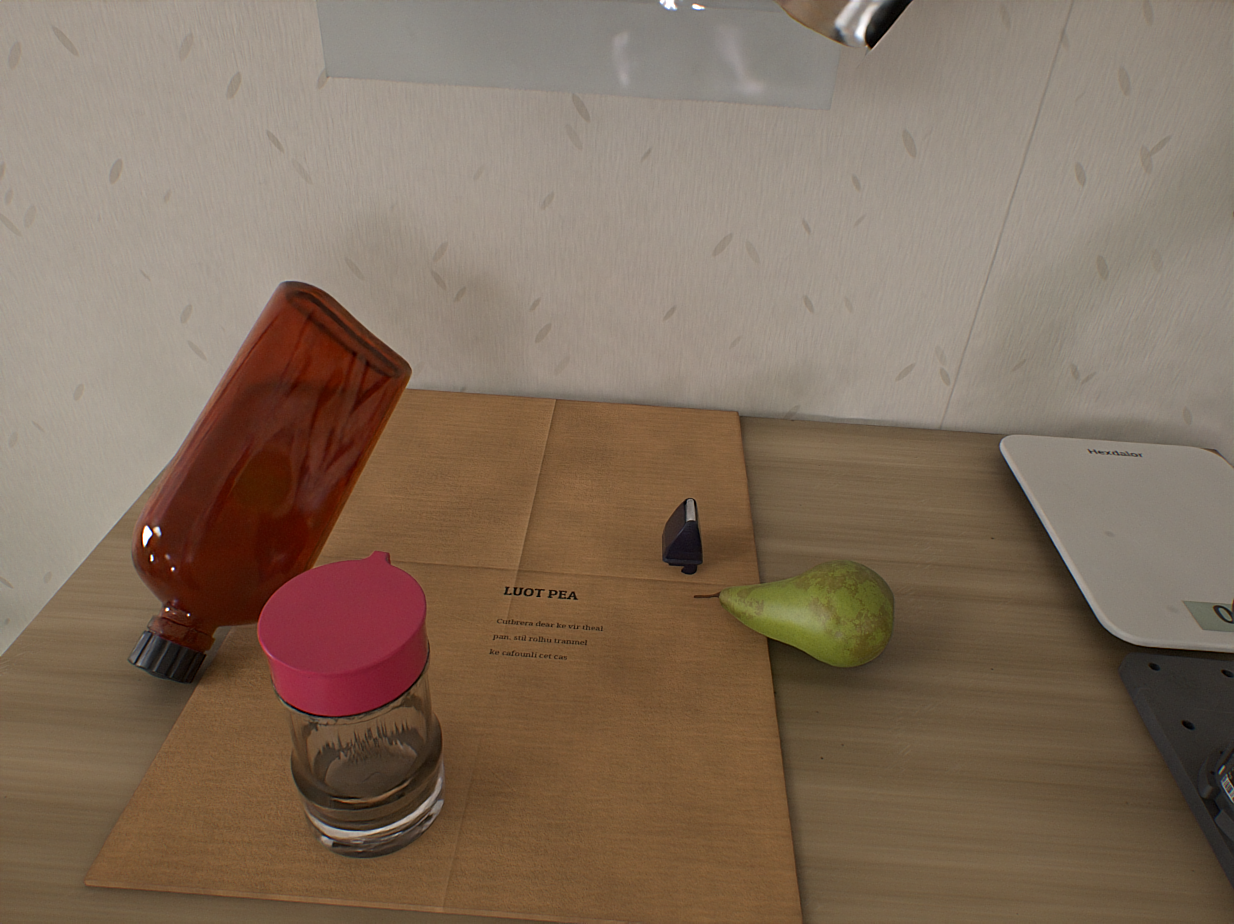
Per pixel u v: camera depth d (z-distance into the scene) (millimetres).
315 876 359
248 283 667
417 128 595
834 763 424
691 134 588
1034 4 534
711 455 640
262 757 405
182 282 669
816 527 581
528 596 505
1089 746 441
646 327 671
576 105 581
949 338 664
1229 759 397
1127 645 503
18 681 439
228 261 657
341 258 651
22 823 376
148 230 646
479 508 572
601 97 577
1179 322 647
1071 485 607
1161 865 388
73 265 665
